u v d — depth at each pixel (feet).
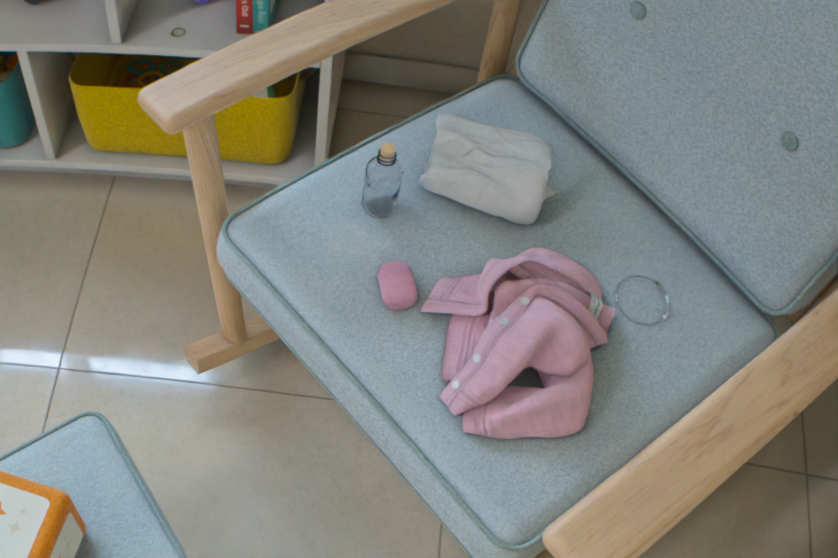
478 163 3.251
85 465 3.432
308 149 5.024
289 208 3.350
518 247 3.350
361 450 4.702
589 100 3.348
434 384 3.162
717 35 2.780
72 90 4.502
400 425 3.140
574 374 3.041
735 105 2.888
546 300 3.025
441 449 3.102
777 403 2.584
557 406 3.028
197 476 4.621
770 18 2.592
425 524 4.605
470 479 3.074
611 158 3.450
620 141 3.350
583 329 3.097
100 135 4.801
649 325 3.284
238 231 3.324
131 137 4.805
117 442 3.480
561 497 3.076
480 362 3.040
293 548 4.538
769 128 2.837
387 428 3.174
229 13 4.146
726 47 2.782
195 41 4.076
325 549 4.544
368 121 5.346
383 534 4.580
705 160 3.111
